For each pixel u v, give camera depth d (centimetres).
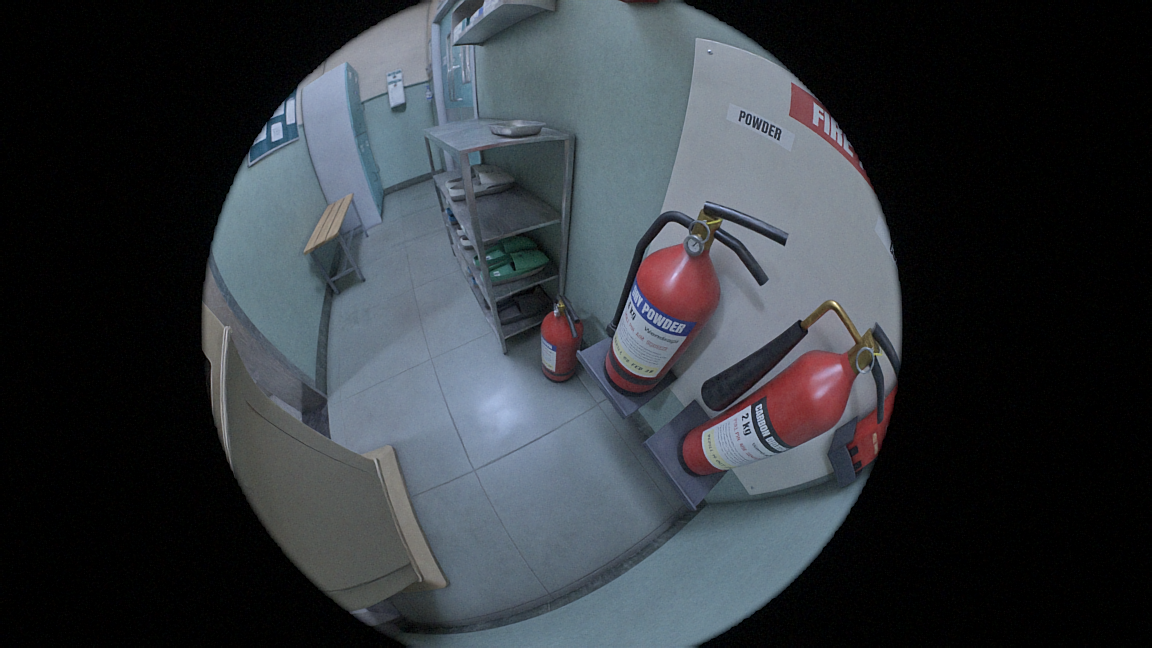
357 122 123.0
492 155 105.0
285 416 32.7
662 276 31.8
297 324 81.3
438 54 117.2
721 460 32.3
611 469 80.1
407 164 228.4
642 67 26.3
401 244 165.4
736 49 9.5
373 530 42.4
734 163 24.7
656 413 74.3
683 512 67.6
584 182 59.5
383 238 173.4
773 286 27.9
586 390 99.7
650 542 61.7
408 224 185.0
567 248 83.5
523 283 89.6
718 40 10.7
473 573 54.2
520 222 71.9
